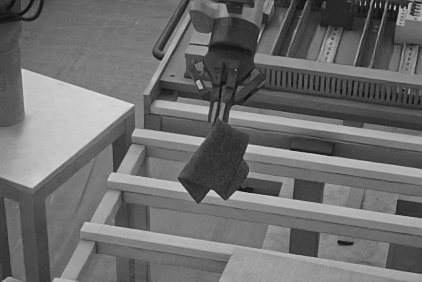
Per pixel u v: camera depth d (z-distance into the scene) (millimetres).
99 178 3940
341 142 2558
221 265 2215
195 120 2603
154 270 3565
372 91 2598
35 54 4593
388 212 3475
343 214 2311
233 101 1894
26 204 2363
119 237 2225
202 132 2613
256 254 2190
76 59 4575
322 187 2563
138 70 4527
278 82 2632
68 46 4655
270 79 2675
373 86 2591
